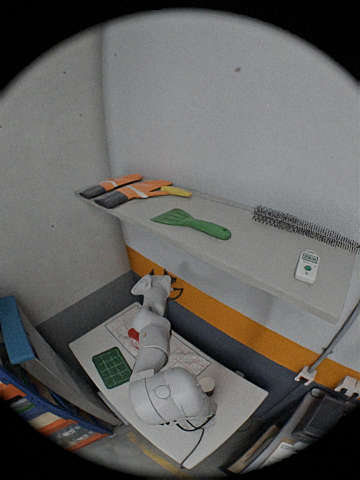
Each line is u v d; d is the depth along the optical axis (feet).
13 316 2.280
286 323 2.267
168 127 2.248
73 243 3.524
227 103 1.633
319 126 1.193
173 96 1.974
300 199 1.611
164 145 2.427
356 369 1.622
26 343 1.964
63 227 3.279
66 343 3.995
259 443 3.012
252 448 2.922
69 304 3.822
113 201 2.132
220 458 3.130
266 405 3.446
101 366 3.218
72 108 2.540
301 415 2.019
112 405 2.629
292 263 1.278
